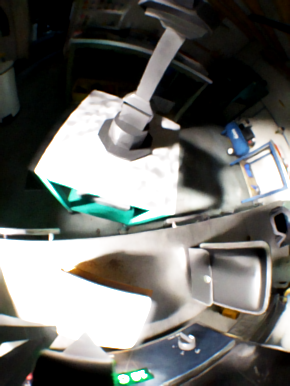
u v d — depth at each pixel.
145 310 0.121
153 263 0.192
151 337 0.143
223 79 1.870
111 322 0.117
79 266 0.147
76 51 1.419
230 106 2.417
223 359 0.053
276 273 0.391
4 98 0.496
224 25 0.845
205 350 0.083
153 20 1.063
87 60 1.578
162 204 0.442
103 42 0.485
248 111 2.043
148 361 0.078
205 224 0.262
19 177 0.775
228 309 0.195
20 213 0.718
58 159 0.336
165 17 0.064
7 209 0.661
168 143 0.549
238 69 1.715
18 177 0.770
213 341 0.097
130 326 0.113
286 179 1.243
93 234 0.943
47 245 0.137
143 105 0.309
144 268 0.184
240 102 1.987
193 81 2.666
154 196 0.438
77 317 0.103
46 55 1.207
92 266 0.155
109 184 0.385
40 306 0.097
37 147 0.909
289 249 0.589
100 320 0.114
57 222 0.847
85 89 1.049
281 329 0.148
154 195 0.440
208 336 0.113
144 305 0.125
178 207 1.361
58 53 1.359
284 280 0.345
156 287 0.181
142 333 0.141
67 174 0.337
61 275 0.099
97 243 0.168
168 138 0.561
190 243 0.233
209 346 0.089
